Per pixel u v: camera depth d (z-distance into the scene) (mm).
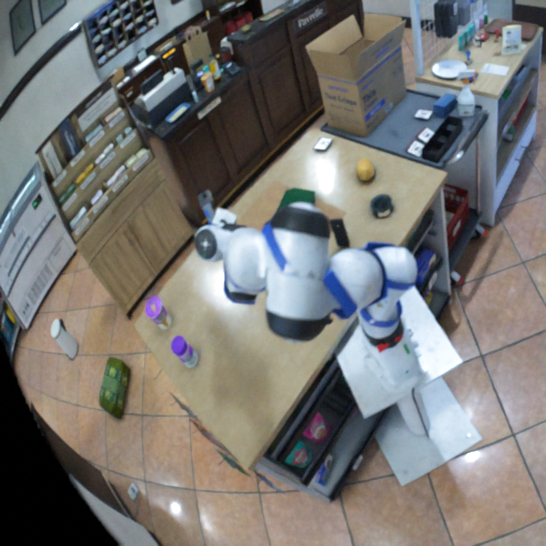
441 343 1144
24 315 1385
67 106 2418
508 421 1657
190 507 1098
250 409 885
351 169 1659
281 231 596
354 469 1389
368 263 698
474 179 2435
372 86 1858
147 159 2034
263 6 4939
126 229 1896
